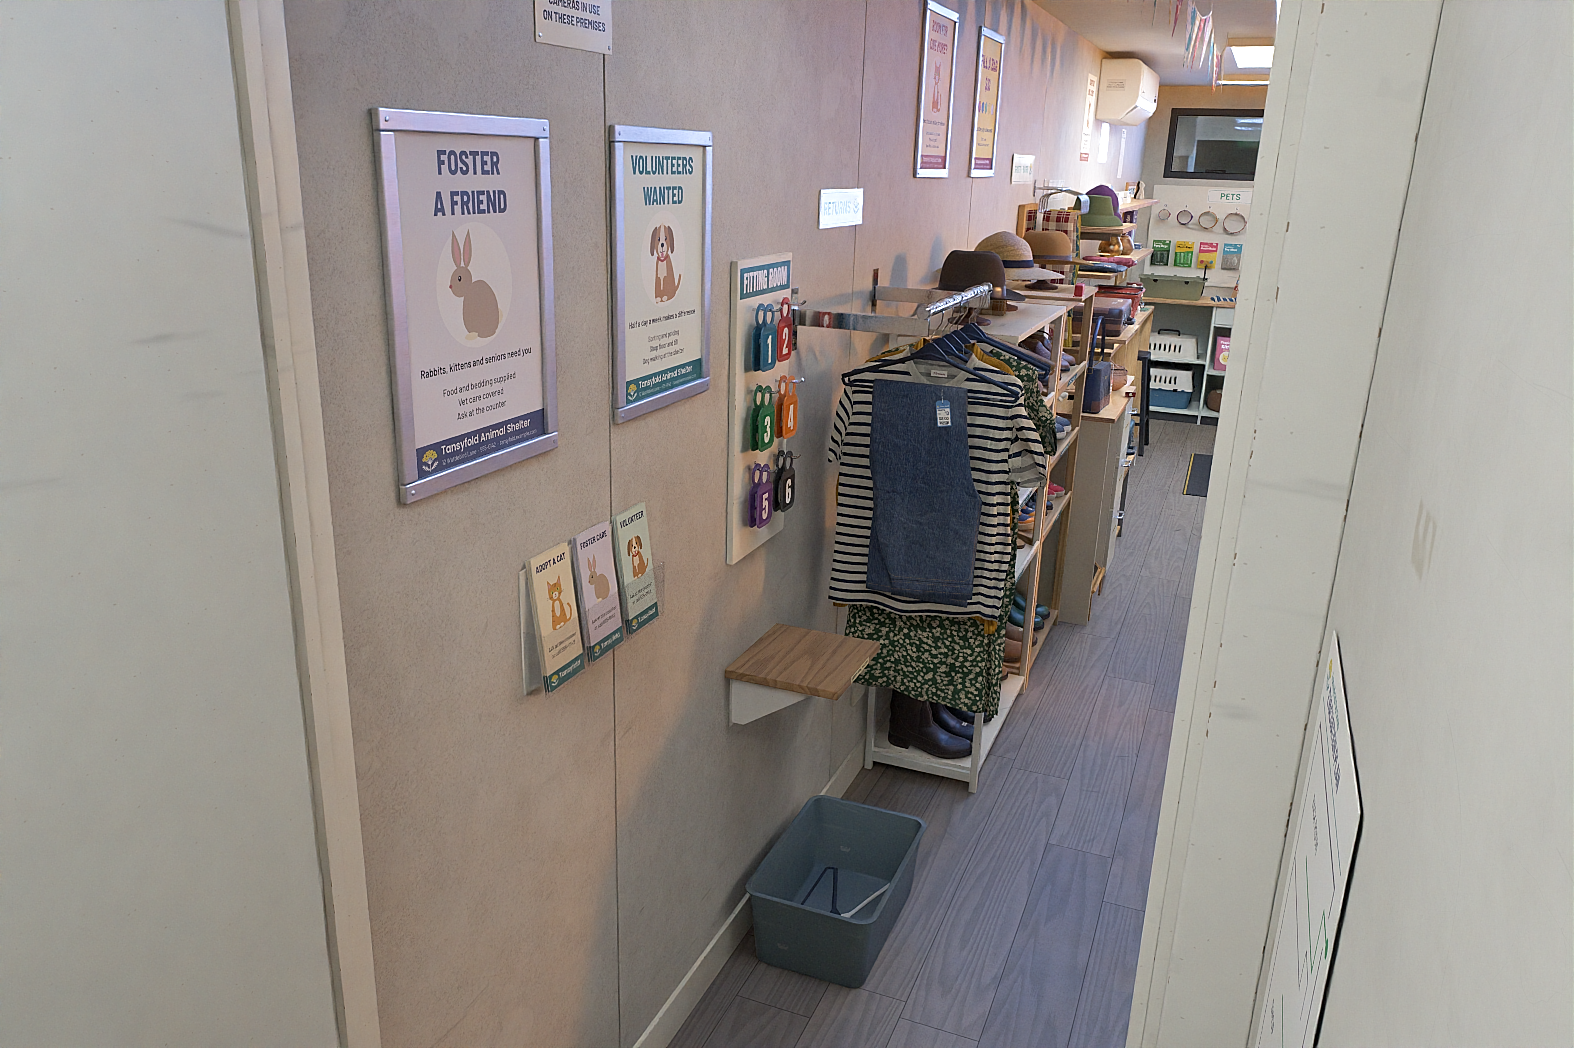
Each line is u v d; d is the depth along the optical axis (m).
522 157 1.558
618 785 2.100
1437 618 0.376
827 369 2.824
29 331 0.813
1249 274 0.736
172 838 0.993
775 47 2.273
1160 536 5.992
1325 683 0.649
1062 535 4.669
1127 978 2.716
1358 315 0.671
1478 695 0.306
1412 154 0.640
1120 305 5.325
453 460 1.514
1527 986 0.229
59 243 0.824
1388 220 0.653
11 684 0.838
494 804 1.729
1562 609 0.244
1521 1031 0.229
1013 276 3.432
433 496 1.493
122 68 0.850
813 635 2.676
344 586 1.364
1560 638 0.243
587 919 2.062
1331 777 0.559
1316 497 0.707
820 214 2.617
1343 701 0.558
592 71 1.692
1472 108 0.466
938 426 2.561
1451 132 0.514
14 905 0.866
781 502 2.510
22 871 0.868
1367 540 0.587
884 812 3.005
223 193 0.947
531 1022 1.928
